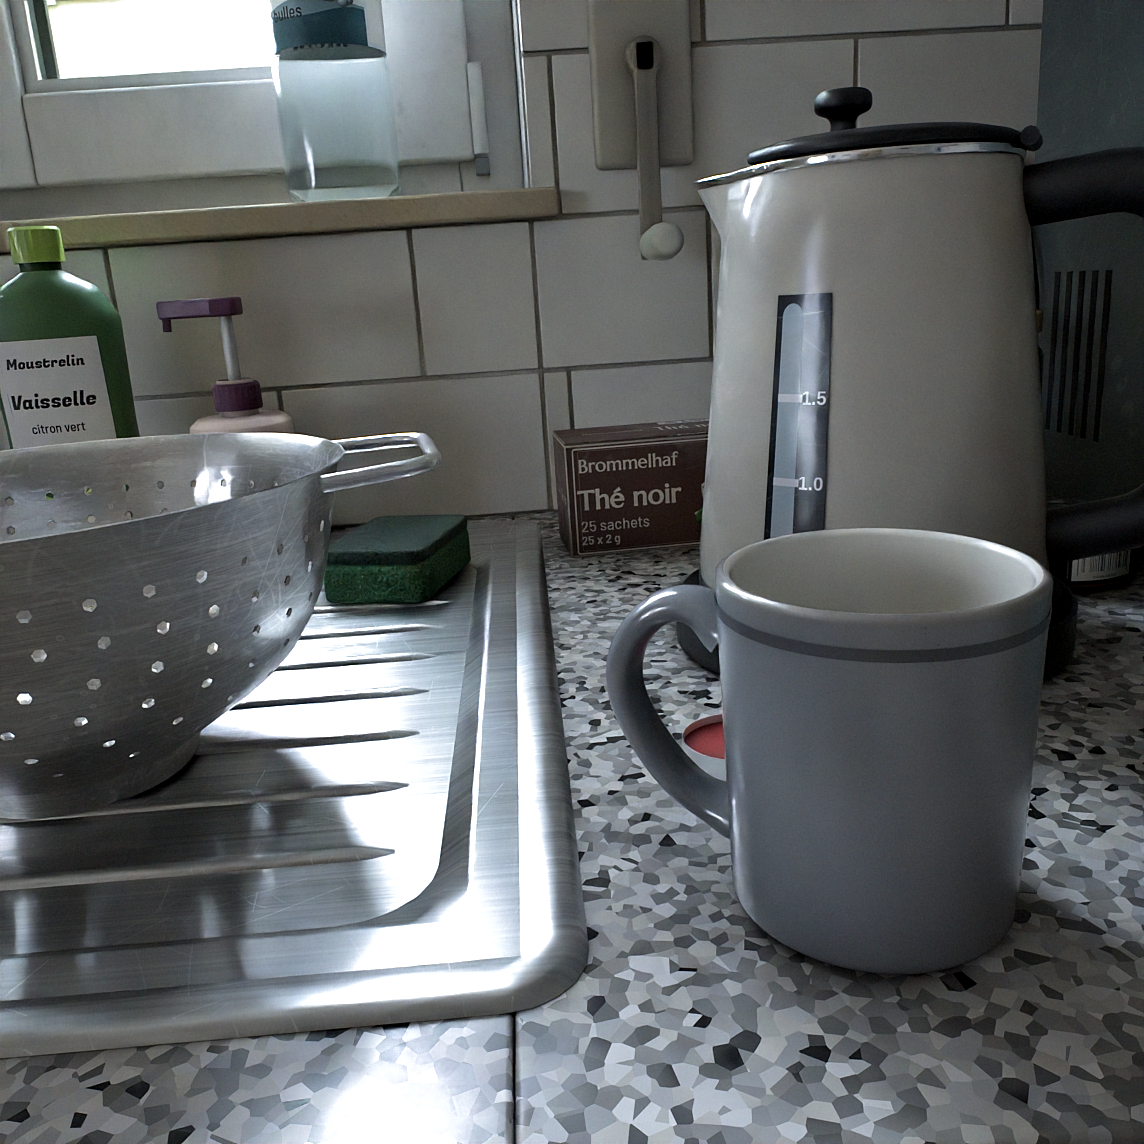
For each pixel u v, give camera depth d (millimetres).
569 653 476
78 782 343
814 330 385
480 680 443
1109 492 587
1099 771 335
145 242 705
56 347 641
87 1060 234
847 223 374
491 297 737
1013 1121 201
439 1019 240
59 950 272
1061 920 261
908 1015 231
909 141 365
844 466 389
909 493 385
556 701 414
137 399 746
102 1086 226
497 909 277
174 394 746
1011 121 725
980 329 378
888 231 370
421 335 745
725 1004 239
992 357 382
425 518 647
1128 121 542
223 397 661
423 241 724
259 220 699
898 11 701
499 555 652
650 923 271
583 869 298
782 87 710
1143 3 521
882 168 367
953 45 709
